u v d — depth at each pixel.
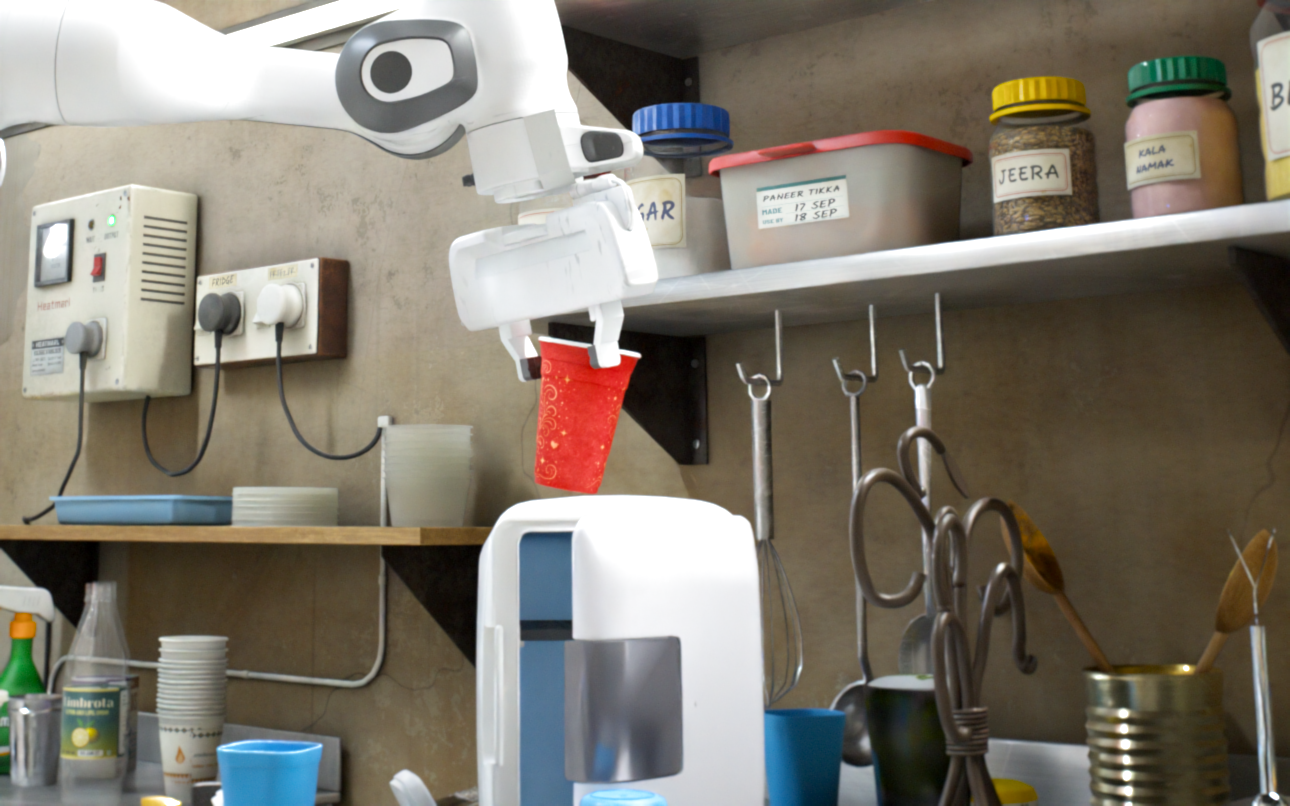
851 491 1.693
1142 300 1.523
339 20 2.298
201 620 2.339
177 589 2.385
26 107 1.421
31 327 2.524
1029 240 1.348
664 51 1.896
